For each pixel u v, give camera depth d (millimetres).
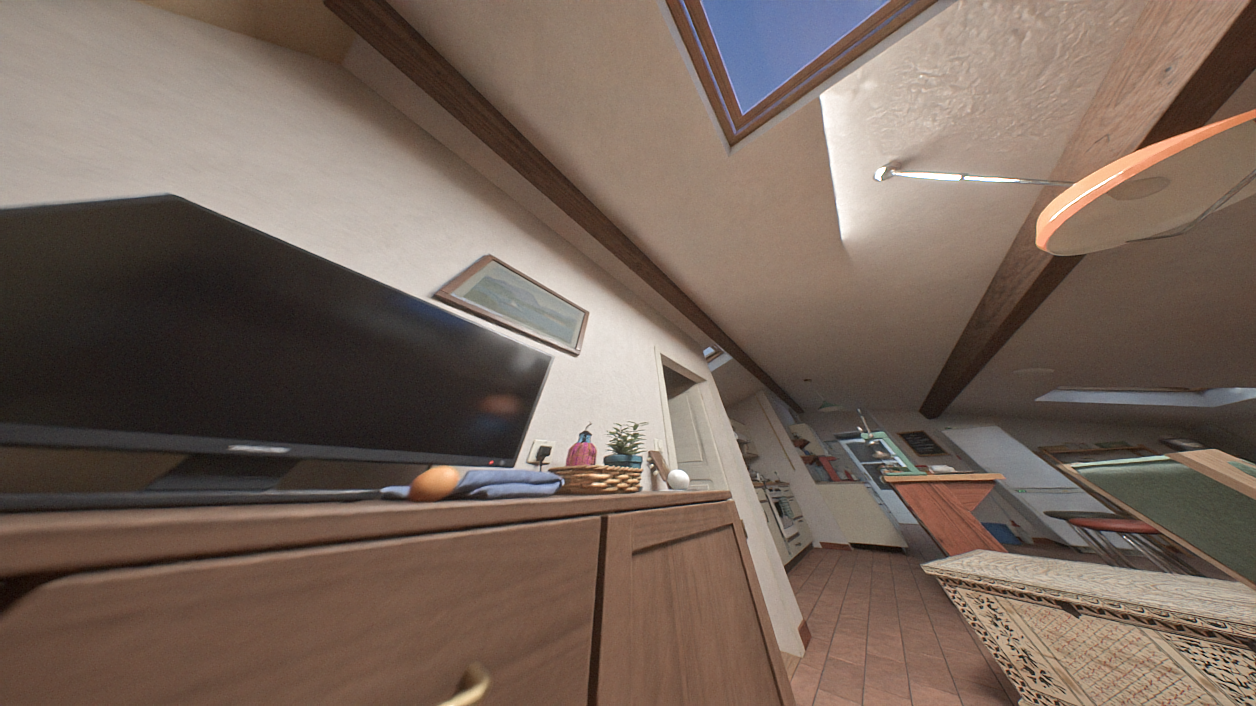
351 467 446
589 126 1204
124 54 535
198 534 134
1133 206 627
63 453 290
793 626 1171
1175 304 1443
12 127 385
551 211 1638
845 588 1806
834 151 1095
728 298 2328
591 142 1272
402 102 1155
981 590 879
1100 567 943
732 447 1906
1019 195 1106
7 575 104
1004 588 836
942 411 3786
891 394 3854
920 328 2151
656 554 348
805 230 1491
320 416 338
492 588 203
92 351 246
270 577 139
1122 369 2104
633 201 1550
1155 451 2908
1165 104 720
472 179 1305
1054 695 722
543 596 224
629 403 1218
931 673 990
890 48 806
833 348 2828
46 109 418
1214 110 727
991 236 1298
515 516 249
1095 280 1407
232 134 601
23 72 422
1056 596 759
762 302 2275
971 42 764
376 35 921
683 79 978
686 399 2387
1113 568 930
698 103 1038
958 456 3712
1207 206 569
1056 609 758
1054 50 748
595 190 1533
